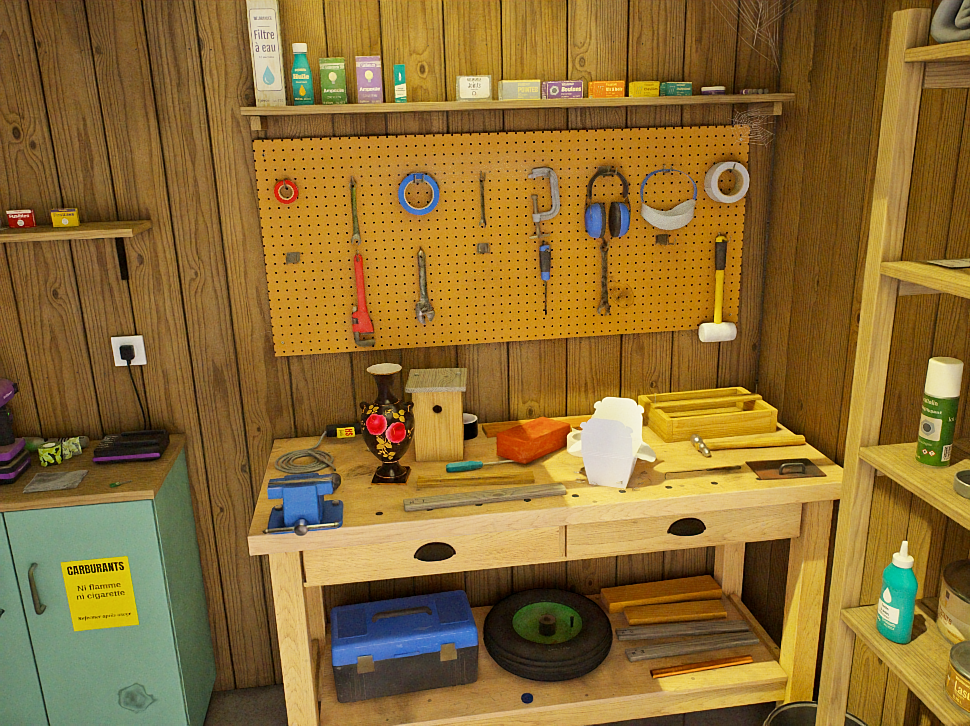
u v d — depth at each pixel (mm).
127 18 2033
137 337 2247
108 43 2043
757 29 2266
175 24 2053
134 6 2028
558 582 2678
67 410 2286
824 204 2129
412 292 2309
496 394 2460
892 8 1806
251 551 1835
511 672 2256
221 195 2185
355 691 2167
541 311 2381
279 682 2634
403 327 2334
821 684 1652
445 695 2198
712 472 2084
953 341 1688
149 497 1987
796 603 2165
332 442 2355
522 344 2426
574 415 2517
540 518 1918
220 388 2332
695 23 2237
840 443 2127
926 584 1825
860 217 1978
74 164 2110
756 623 2497
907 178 1335
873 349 1415
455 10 2138
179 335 2273
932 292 1394
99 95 2087
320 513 1848
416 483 2070
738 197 2306
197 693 2322
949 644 1450
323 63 2048
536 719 2164
